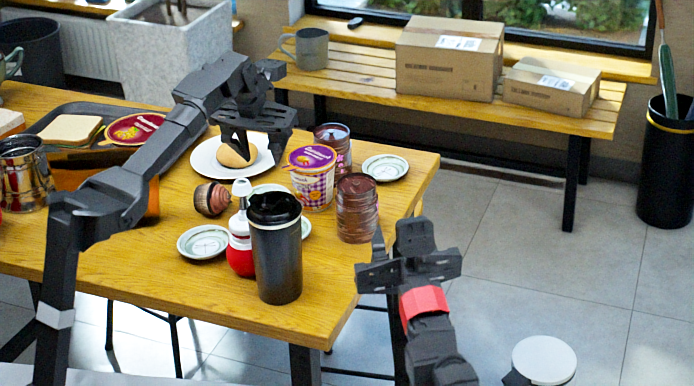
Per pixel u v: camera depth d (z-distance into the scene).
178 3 3.663
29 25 4.012
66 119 1.989
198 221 1.708
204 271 1.573
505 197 3.501
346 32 3.737
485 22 3.409
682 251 3.202
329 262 1.600
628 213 3.412
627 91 3.447
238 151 1.513
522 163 3.444
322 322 1.459
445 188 3.554
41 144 1.724
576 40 3.595
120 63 3.560
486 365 2.686
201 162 1.877
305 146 1.757
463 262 3.131
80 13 4.104
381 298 2.954
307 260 1.604
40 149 1.711
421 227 1.177
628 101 3.463
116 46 3.526
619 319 2.876
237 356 2.707
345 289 1.534
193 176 1.851
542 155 3.672
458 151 3.520
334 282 1.550
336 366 2.675
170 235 1.667
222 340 2.768
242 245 1.526
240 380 2.620
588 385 2.618
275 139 1.457
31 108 2.110
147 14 3.639
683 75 3.353
